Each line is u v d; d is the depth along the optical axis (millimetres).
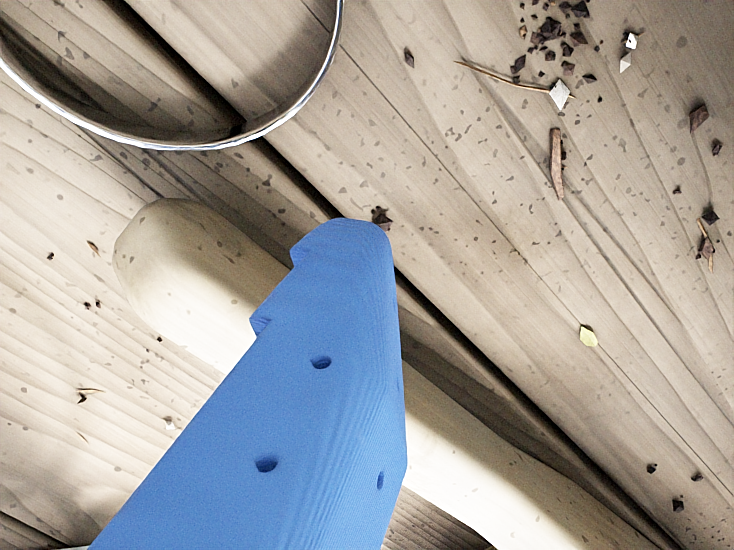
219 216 143
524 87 138
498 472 169
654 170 151
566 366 182
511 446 184
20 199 146
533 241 160
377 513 59
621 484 211
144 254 128
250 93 136
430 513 212
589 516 195
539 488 181
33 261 154
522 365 181
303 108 139
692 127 144
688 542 229
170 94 135
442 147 145
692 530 226
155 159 143
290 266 159
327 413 54
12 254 153
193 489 50
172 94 136
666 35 135
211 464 52
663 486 212
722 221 160
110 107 136
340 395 55
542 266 164
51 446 187
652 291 170
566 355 180
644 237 161
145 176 145
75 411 180
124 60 131
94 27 128
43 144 140
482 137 145
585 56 136
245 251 142
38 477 193
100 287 159
